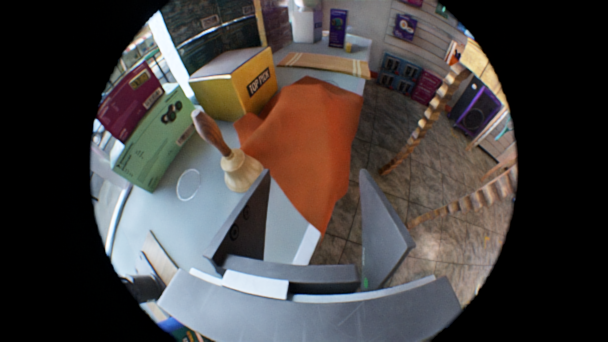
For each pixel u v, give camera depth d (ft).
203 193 0.825
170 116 0.811
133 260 0.516
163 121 0.766
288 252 0.666
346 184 1.097
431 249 1.955
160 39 0.523
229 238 0.172
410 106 3.901
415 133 1.713
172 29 0.495
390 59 3.388
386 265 0.171
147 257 0.545
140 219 0.705
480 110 2.185
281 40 1.865
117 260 0.450
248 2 0.936
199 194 0.821
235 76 0.715
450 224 2.113
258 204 0.289
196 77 0.744
